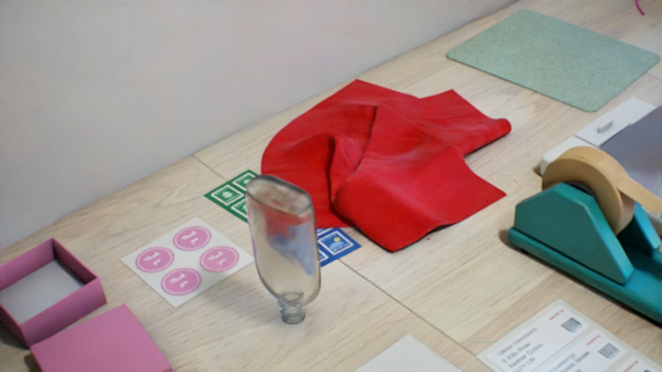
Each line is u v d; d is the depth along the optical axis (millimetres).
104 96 850
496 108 989
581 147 731
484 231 815
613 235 712
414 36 1114
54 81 805
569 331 702
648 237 732
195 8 877
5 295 769
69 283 778
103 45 824
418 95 1021
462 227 822
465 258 786
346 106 995
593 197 718
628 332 696
